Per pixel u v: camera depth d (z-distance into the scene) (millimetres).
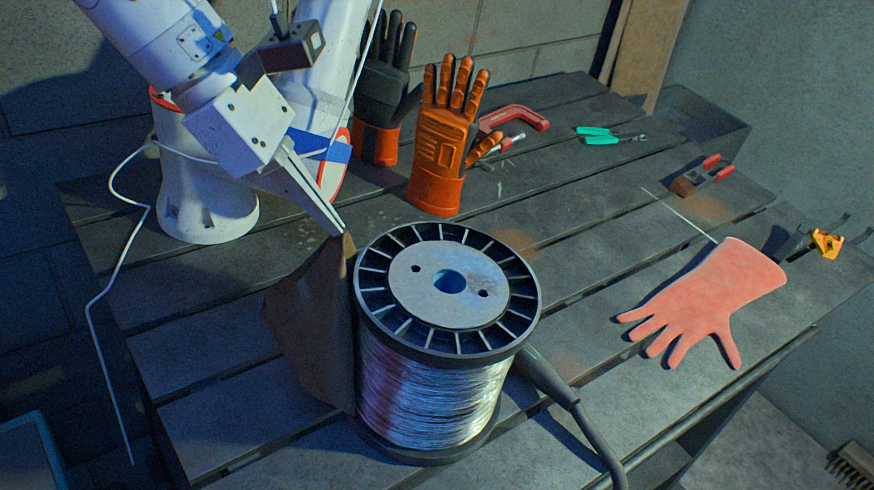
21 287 1125
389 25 995
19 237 1064
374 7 1188
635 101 1747
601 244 1078
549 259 1027
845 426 1828
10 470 733
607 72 1715
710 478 1761
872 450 1787
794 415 1946
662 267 1058
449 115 955
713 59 1817
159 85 500
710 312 960
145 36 472
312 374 693
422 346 608
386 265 683
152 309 826
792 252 1149
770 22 1665
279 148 565
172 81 493
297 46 478
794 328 996
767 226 1198
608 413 817
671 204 1203
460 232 737
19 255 1084
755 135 1784
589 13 1570
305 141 799
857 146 1587
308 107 803
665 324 946
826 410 1859
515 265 714
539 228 1084
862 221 1629
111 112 1021
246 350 801
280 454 705
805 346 1851
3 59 886
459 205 1096
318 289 665
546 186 1186
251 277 894
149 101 1046
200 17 487
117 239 908
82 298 1215
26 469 737
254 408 742
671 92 1835
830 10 1547
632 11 1588
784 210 1250
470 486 712
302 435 1410
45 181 1029
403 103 1055
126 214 965
